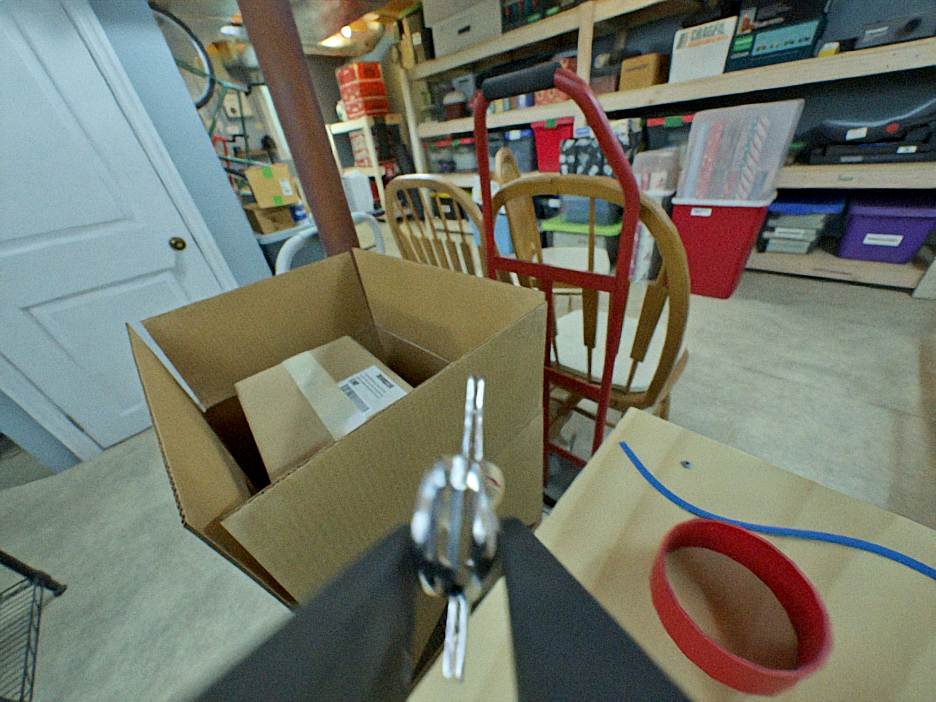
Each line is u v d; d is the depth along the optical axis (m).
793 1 1.856
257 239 1.945
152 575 1.151
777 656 0.170
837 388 1.492
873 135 1.904
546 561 0.073
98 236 1.468
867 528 0.213
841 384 1.509
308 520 0.274
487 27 3.027
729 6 2.051
